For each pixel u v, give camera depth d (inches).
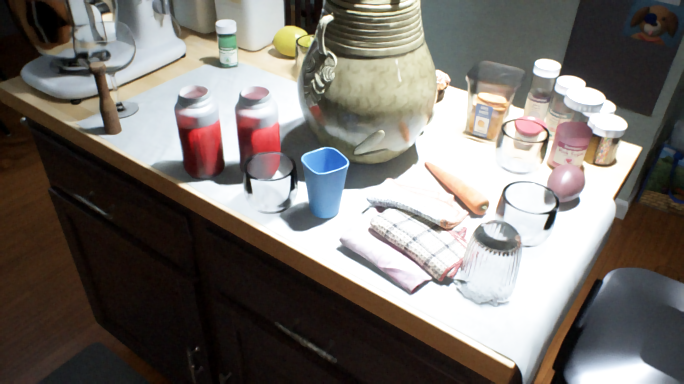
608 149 40.76
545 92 45.02
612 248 88.03
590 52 83.87
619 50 81.32
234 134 44.12
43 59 51.09
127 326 62.17
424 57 36.65
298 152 42.25
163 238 45.39
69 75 48.63
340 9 34.30
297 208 37.00
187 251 44.53
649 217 94.19
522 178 40.05
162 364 61.18
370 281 31.93
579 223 36.04
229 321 45.45
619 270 48.75
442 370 32.29
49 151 51.15
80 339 72.78
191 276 46.94
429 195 37.59
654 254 87.10
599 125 40.10
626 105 84.43
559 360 44.42
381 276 32.26
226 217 37.05
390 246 33.11
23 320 75.07
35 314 75.90
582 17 82.18
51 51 46.28
